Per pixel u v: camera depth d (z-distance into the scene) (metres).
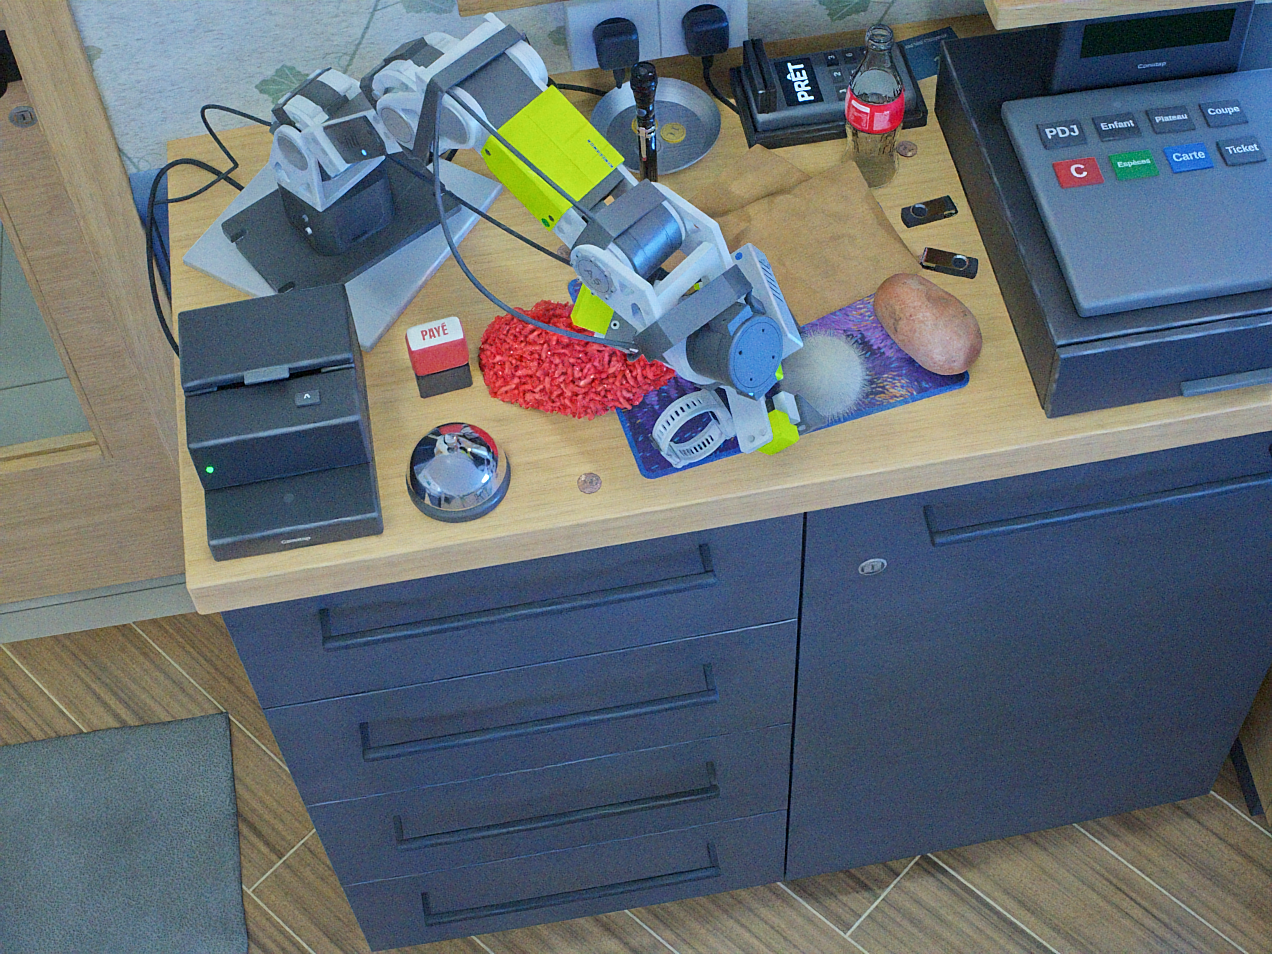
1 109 1.998
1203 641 2.055
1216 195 1.631
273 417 1.567
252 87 1.831
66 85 1.764
